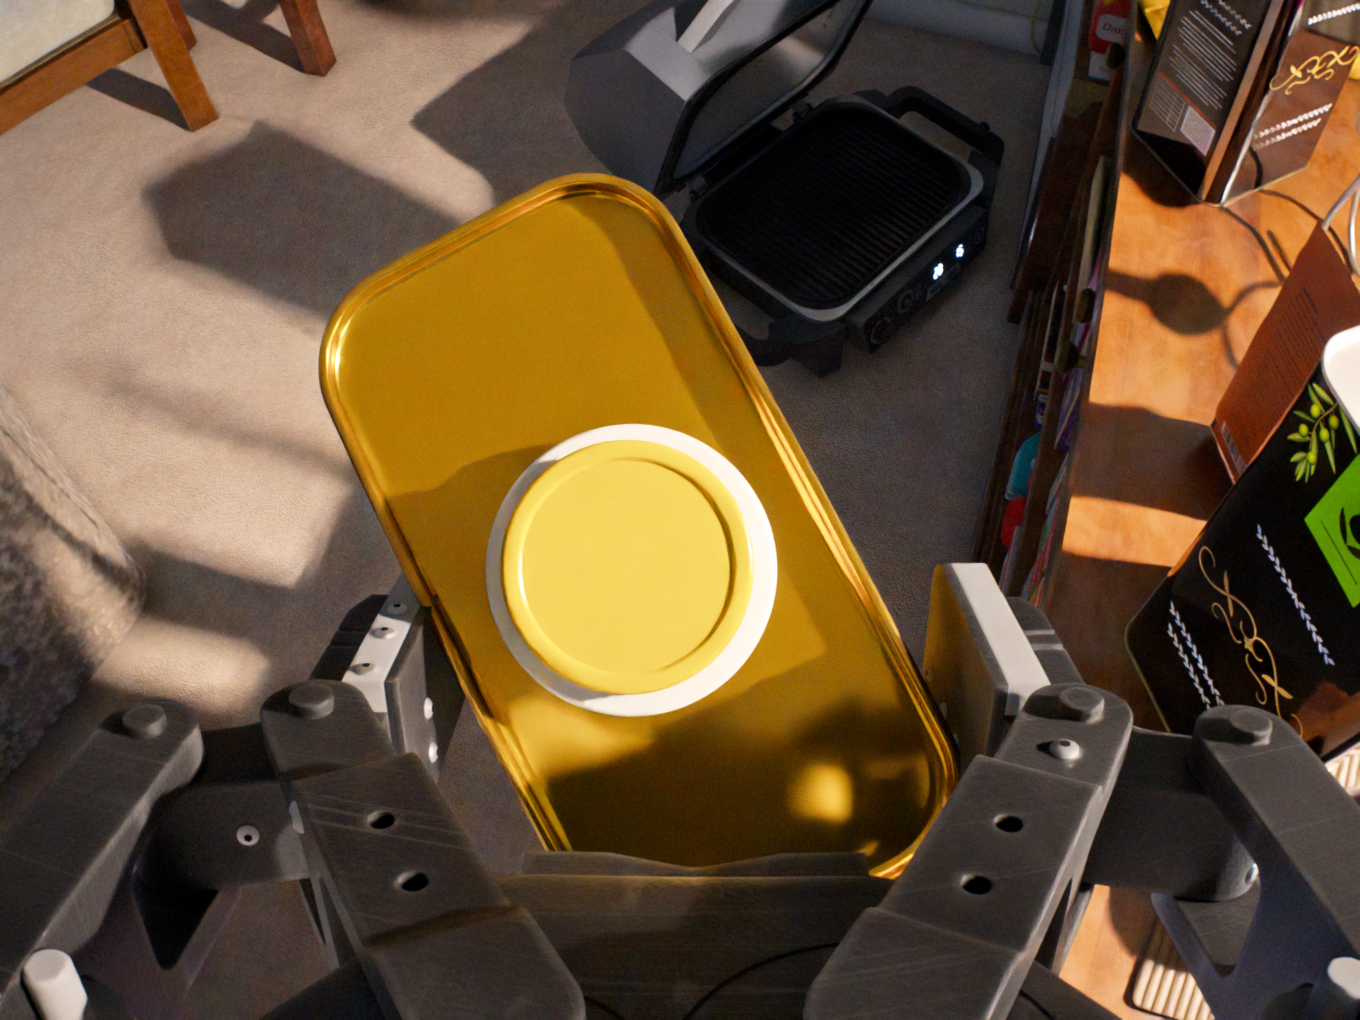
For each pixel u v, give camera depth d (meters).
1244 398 0.594
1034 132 1.876
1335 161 0.779
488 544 0.143
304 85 2.044
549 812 0.145
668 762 0.146
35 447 1.412
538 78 2.000
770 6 1.427
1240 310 0.715
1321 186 0.767
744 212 1.703
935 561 1.511
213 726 1.452
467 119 1.960
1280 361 0.546
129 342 1.774
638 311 0.152
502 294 0.153
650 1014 0.080
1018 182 1.821
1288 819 0.097
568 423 0.151
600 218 0.154
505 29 2.076
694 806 0.145
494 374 0.152
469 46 2.059
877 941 0.076
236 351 1.747
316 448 1.650
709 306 0.149
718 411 0.151
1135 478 0.660
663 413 0.151
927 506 1.550
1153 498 0.653
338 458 1.639
